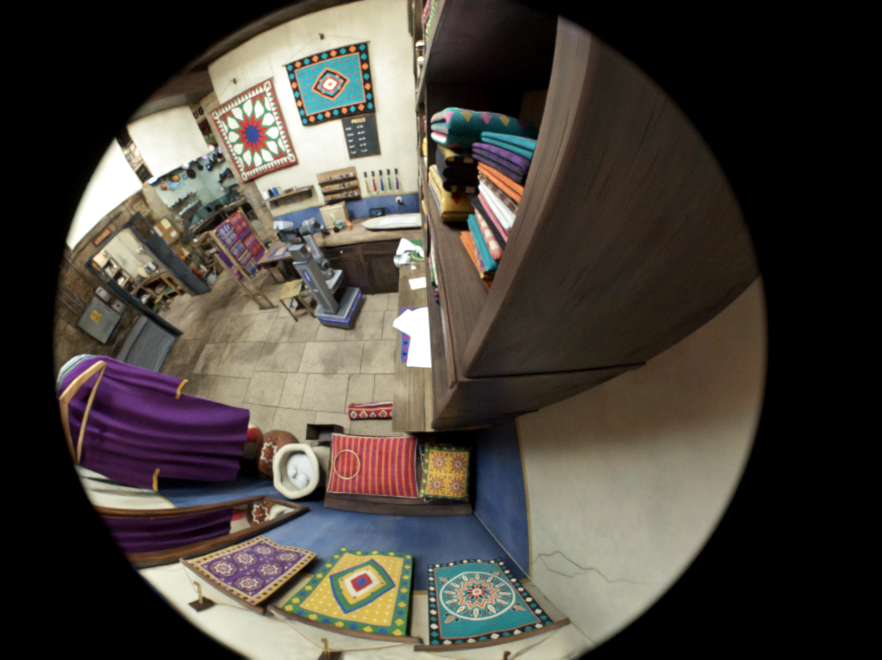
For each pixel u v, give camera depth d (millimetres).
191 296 3072
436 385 518
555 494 337
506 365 162
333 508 983
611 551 143
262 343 2195
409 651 130
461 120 194
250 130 1001
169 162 647
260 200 1694
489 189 208
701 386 92
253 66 512
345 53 621
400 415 863
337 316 2009
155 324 1962
